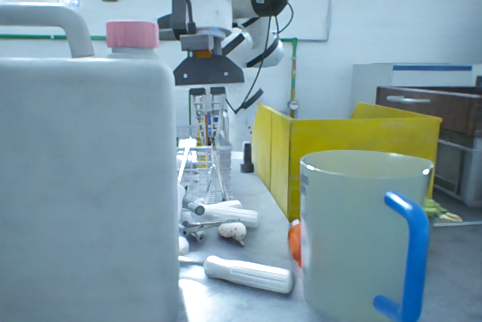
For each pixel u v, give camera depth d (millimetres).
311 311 377
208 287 417
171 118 315
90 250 317
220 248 506
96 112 294
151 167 308
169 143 313
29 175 299
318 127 564
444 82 2958
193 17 651
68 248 314
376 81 3118
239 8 739
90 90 291
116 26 316
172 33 685
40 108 289
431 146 590
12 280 314
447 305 387
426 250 279
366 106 815
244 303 389
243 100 1358
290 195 581
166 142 311
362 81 3368
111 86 292
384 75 2990
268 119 727
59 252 314
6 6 313
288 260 476
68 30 322
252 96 1361
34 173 299
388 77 2931
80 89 290
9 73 283
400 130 579
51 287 319
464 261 476
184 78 683
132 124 299
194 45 603
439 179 727
